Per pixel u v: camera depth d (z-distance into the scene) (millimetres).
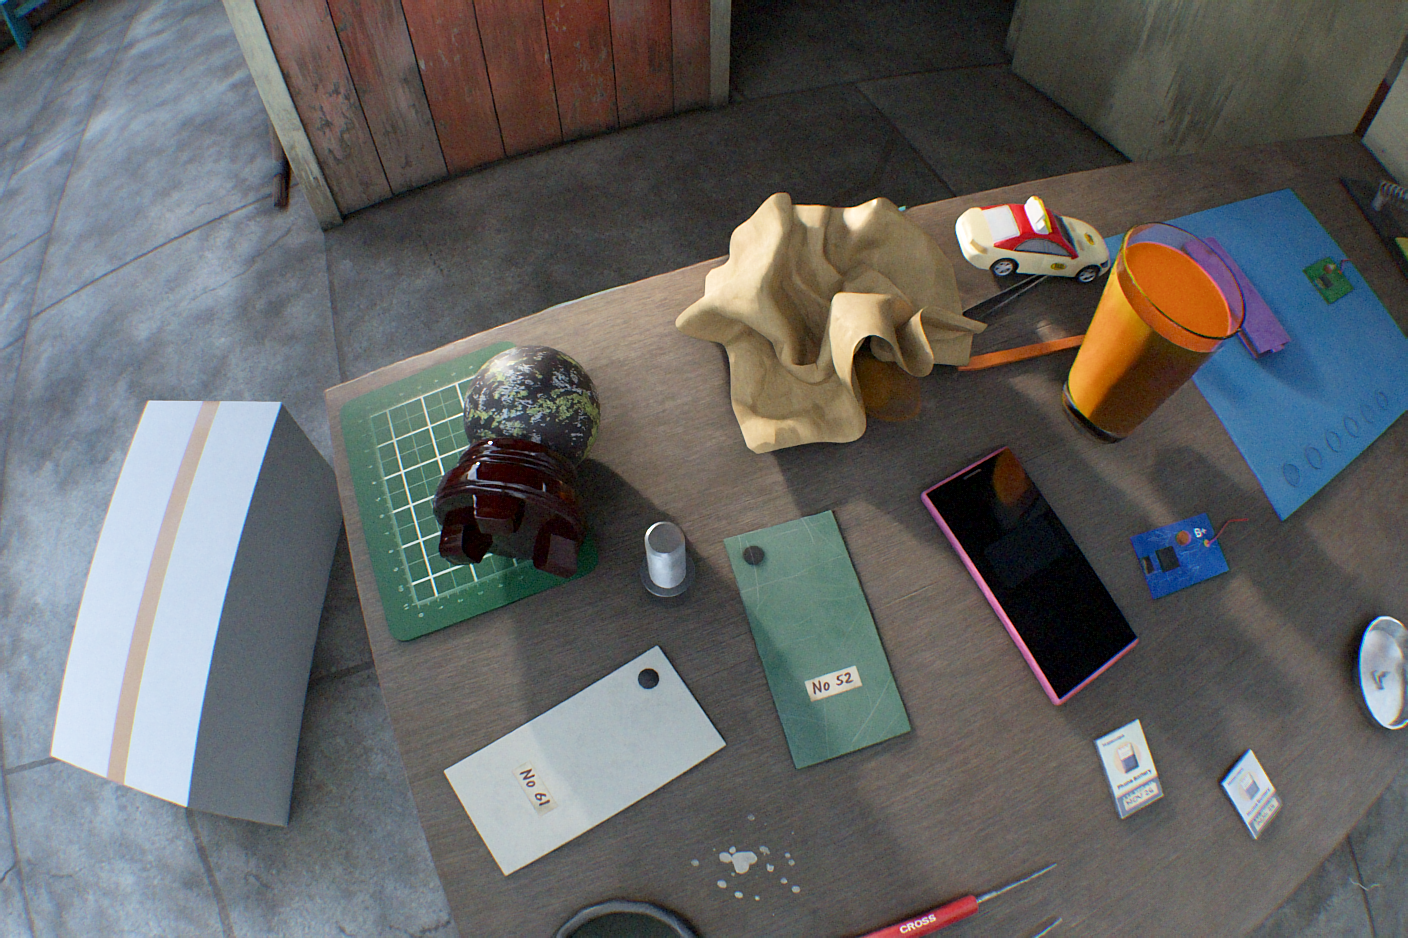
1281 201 624
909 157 1765
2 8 2434
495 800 387
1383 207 640
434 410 505
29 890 936
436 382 515
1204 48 1366
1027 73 1924
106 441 1427
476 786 391
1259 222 603
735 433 495
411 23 1347
